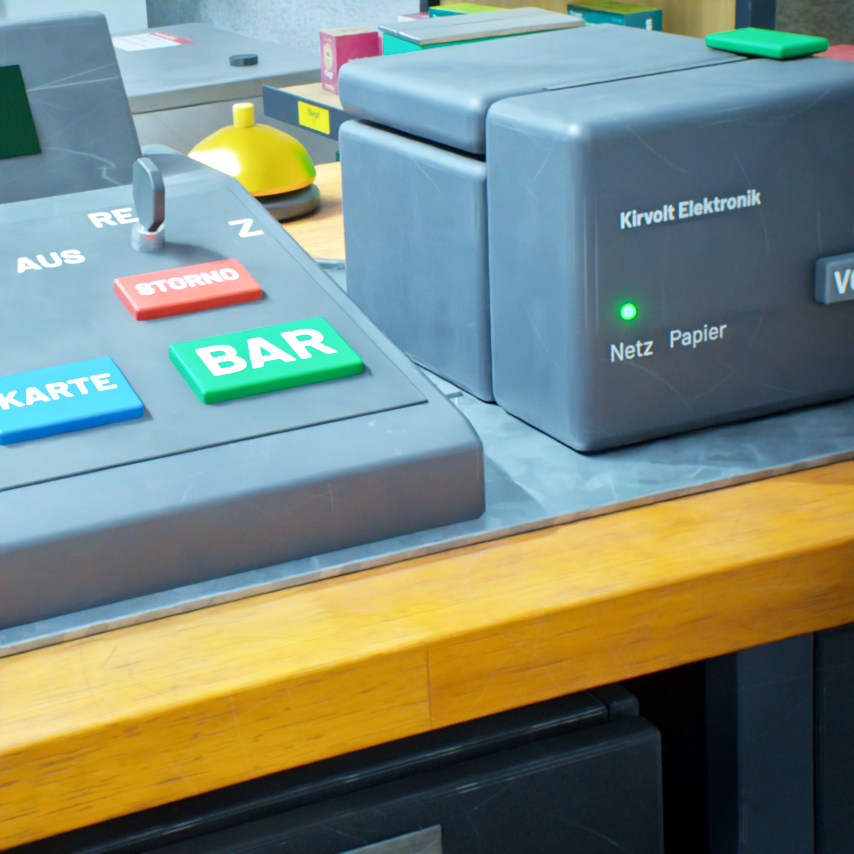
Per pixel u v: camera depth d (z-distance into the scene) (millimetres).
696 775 668
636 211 624
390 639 530
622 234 624
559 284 633
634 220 623
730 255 642
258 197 1025
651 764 599
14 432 579
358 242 782
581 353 632
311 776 577
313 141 2699
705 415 655
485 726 599
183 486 564
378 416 599
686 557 570
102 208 731
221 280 667
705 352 648
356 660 522
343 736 526
